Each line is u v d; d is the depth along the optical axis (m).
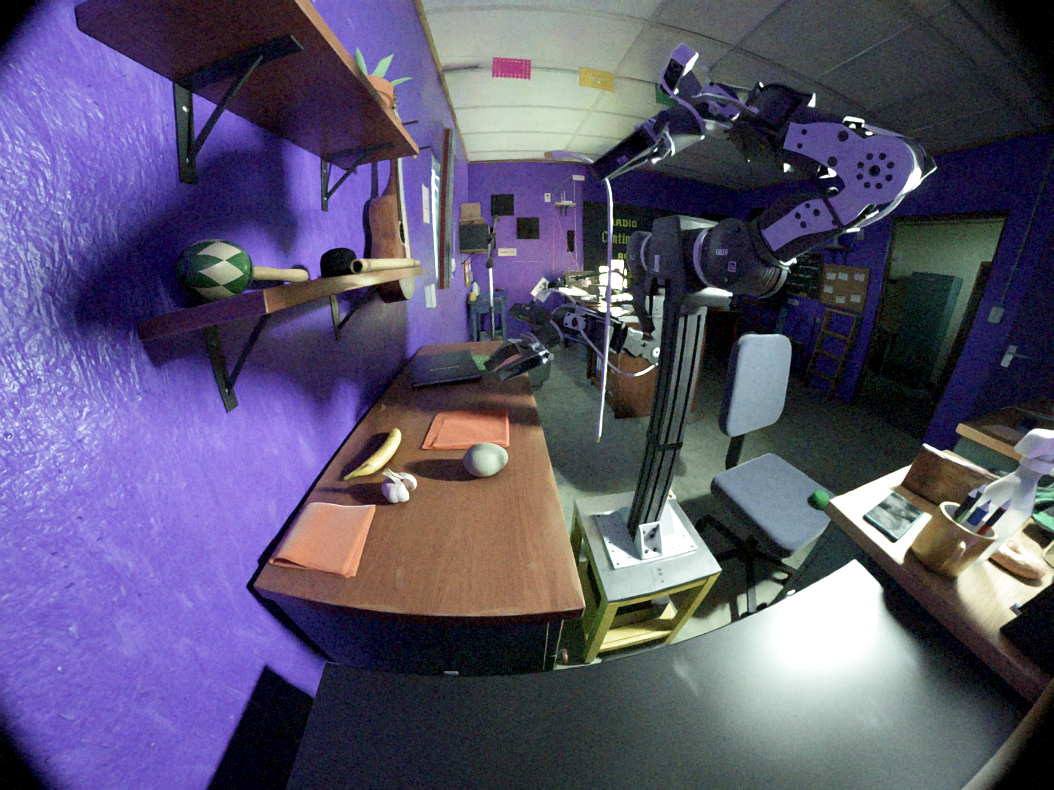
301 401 0.499
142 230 0.164
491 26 1.013
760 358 0.868
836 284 2.331
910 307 2.541
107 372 0.145
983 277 2.291
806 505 0.749
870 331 1.990
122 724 0.088
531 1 0.838
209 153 0.220
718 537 1.213
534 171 3.569
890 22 0.461
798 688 0.181
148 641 0.134
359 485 0.502
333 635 0.346
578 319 0.628
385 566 0.349
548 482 0.517
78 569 0.101
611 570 0.669
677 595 0.979
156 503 0.184
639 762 0.161
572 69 1.432
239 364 0.295
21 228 0.073
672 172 3.494
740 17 0.725
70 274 0.108
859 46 0.622
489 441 0.632
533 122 2.339
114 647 0.106
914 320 2.505
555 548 0.385
